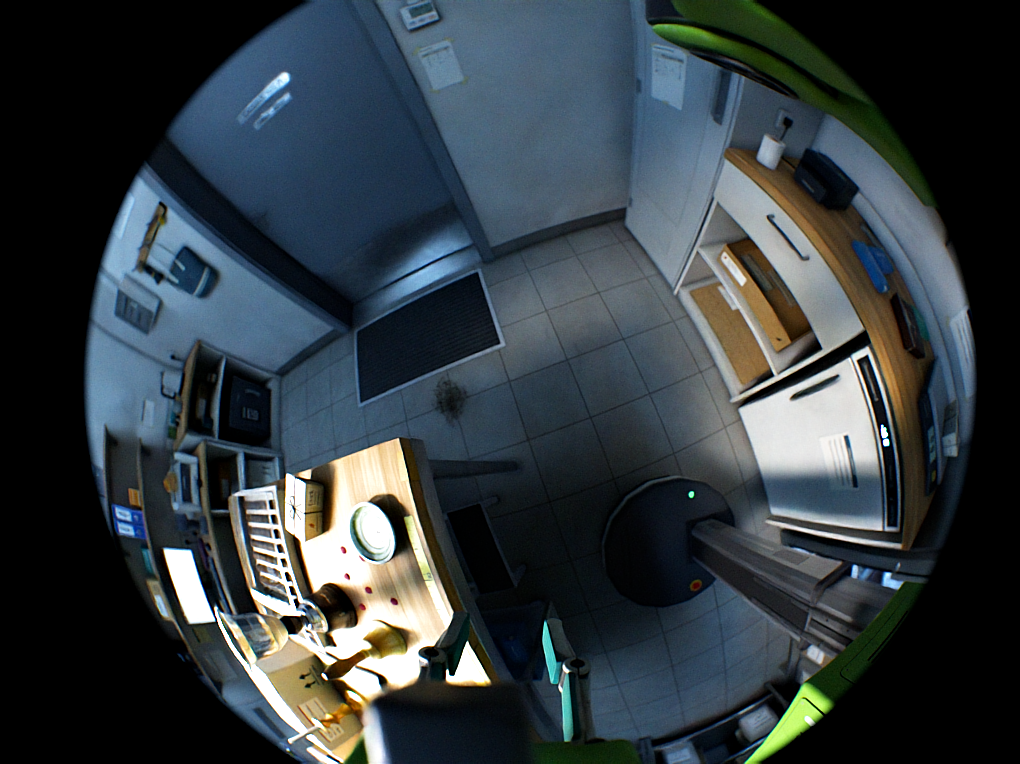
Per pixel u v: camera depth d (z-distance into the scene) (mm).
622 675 776
